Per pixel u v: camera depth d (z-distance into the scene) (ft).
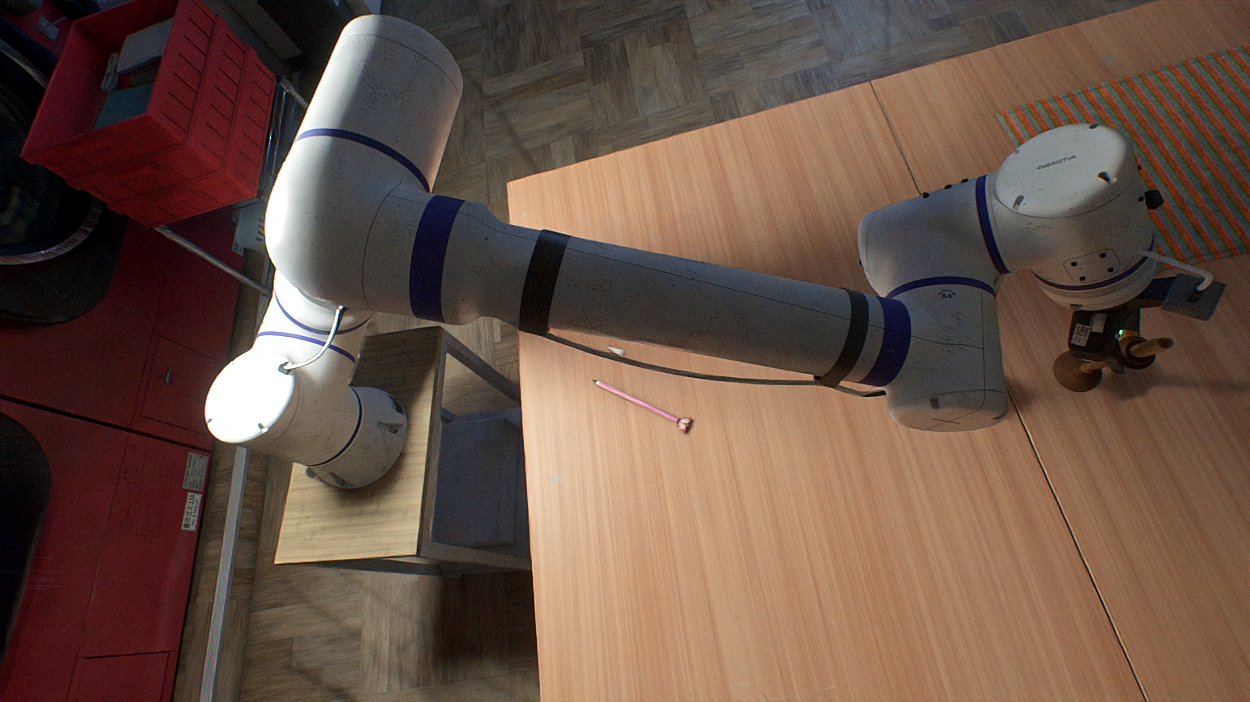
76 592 4.919
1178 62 3.335
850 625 2.624
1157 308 2.856
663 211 3.735
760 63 7.429
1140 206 1.679
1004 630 2.492
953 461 2.792
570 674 2.801
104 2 7.382
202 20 5.364
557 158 7.566
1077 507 2.607
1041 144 1.755
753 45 7.576
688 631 2.760
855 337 1.731
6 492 4.418
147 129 4.702
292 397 3.020
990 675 2.443
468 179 7.773
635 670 2.745
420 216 1.597
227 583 5.872
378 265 1.575
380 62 1.738
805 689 2.568
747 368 3.202
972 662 2.473
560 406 3.362
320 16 8.322
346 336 3.341
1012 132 3.395
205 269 6.922
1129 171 1.586
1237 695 2.250
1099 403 2.750
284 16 8.241
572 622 2.890
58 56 5.796
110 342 5.658
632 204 3.812
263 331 3.238
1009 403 2.837
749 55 7.524
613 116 7.635
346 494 3.745
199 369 6.540
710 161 3.807
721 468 3.022
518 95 8.192
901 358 1.756
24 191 5.902
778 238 3.474
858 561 2.716
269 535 6.353
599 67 8.050
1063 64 3.505
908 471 2.819
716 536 2.898
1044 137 1.761
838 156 3.604
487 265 1.632
